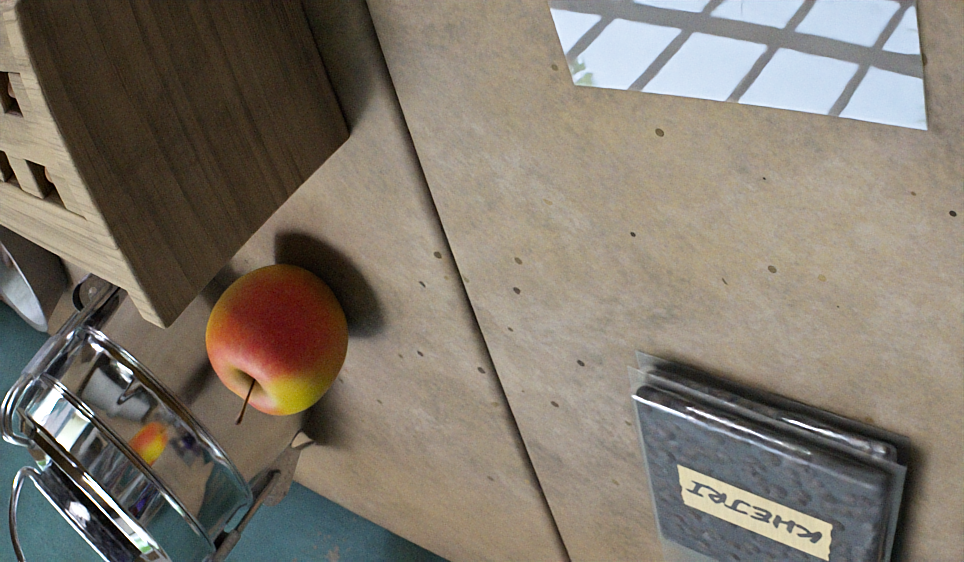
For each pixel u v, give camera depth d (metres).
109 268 0.287
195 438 0.455
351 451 0.554
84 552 0.648
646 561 0.461
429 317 0.392
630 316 0.326
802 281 0.274
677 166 0.265
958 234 0.235
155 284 0.269
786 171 0.248
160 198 0.262
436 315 0.388
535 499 0.472
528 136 0.285
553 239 0.315
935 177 0.226
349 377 0.478
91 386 0.433
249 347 0.379
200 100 0.263
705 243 0.282
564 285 0.331
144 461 0.432
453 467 0.493
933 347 0.267
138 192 0.253
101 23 0.220
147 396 0.442
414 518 0.583
